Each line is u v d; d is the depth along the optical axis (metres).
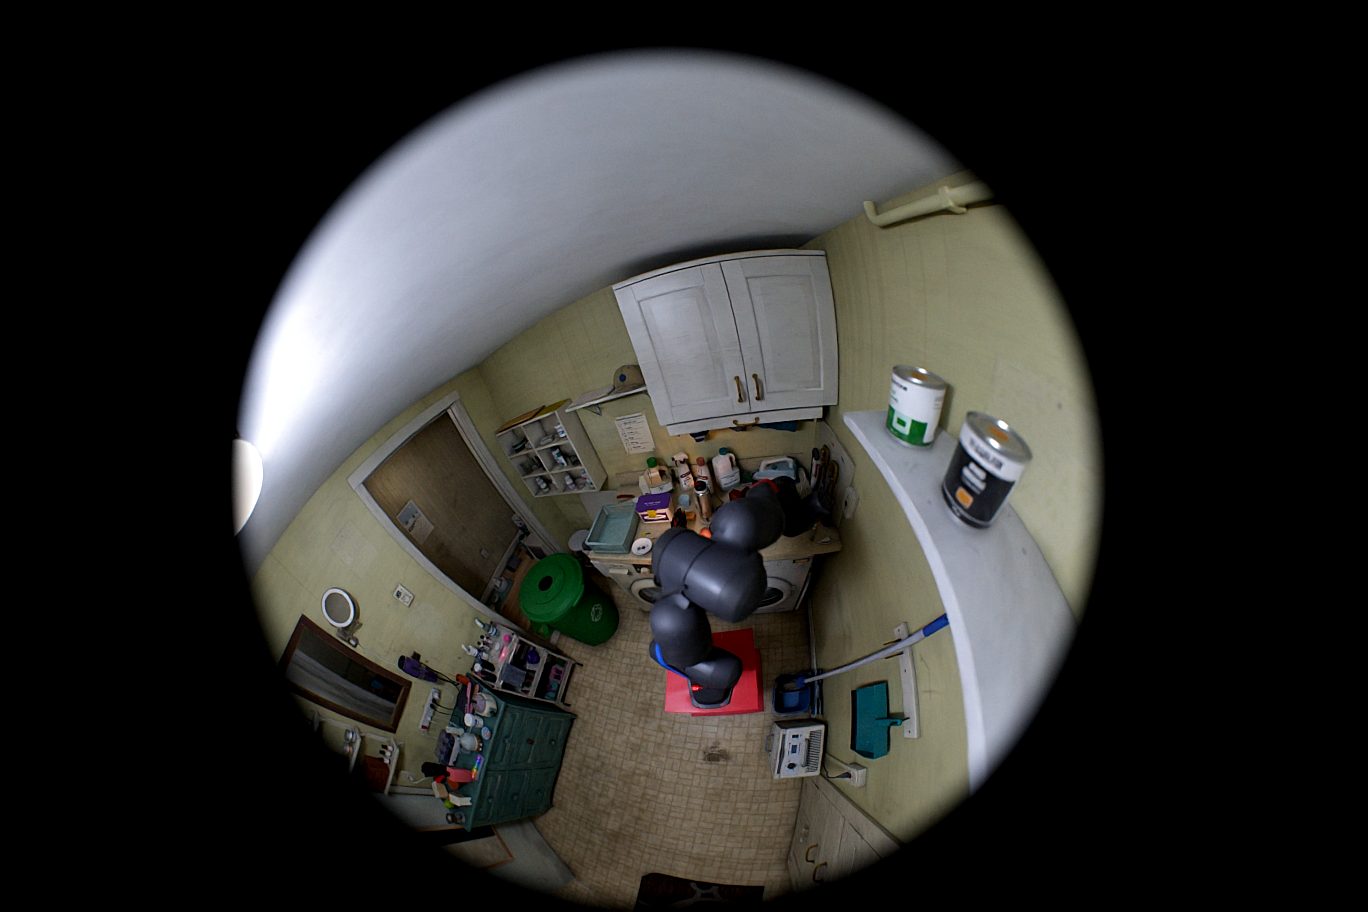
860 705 0.388
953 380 0.207
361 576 0.449
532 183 0.100
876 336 0.432
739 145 0.086
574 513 2.187
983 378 0.130
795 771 0.440
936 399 0.200
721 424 1.027
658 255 0.636
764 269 0.580
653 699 1.285
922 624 0.294
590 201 0.192
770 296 0.645
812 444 1.331
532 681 1.133
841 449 0.876
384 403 0.450
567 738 1.039
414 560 0.807
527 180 0.091
